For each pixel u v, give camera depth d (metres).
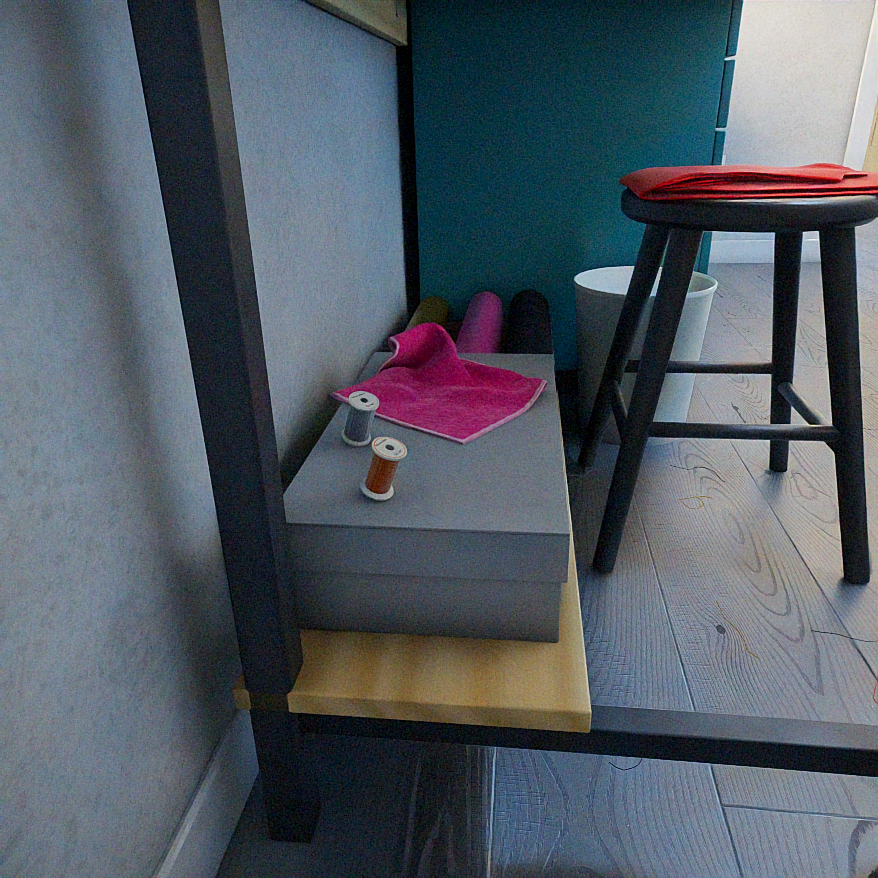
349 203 0.976
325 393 0.878
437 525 0.538
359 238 1.039
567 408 1.443
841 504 0.881
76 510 0.392
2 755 0.341
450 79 1.284
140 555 0.458
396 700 0.520
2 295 0.333
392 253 1.300
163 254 0.478
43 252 0.360
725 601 0.870
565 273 1.397
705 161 1.291
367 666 0.551
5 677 0.342
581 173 1.322
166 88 0.370
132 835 0.459
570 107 1.280
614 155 1.303
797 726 0.515
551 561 0.535
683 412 1.277
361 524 0.542
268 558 0.482
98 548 0.413
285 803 0.576
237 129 0.596
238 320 0.417
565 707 0.509
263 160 0.655
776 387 1.092
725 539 0.994
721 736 0.508
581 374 1.298
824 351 1.734
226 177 0.393
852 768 0.503
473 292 1.432
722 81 1.242
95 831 0.419
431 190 1.363
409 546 0.544
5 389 0.336
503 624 0.568
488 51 1.259
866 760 0.499
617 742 0.518
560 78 1.264
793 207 0.750
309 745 0.580
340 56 0.913
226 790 0.588
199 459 0.539
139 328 0.451
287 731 0.544
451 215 1.377
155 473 0.474
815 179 0.823
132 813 0.459
